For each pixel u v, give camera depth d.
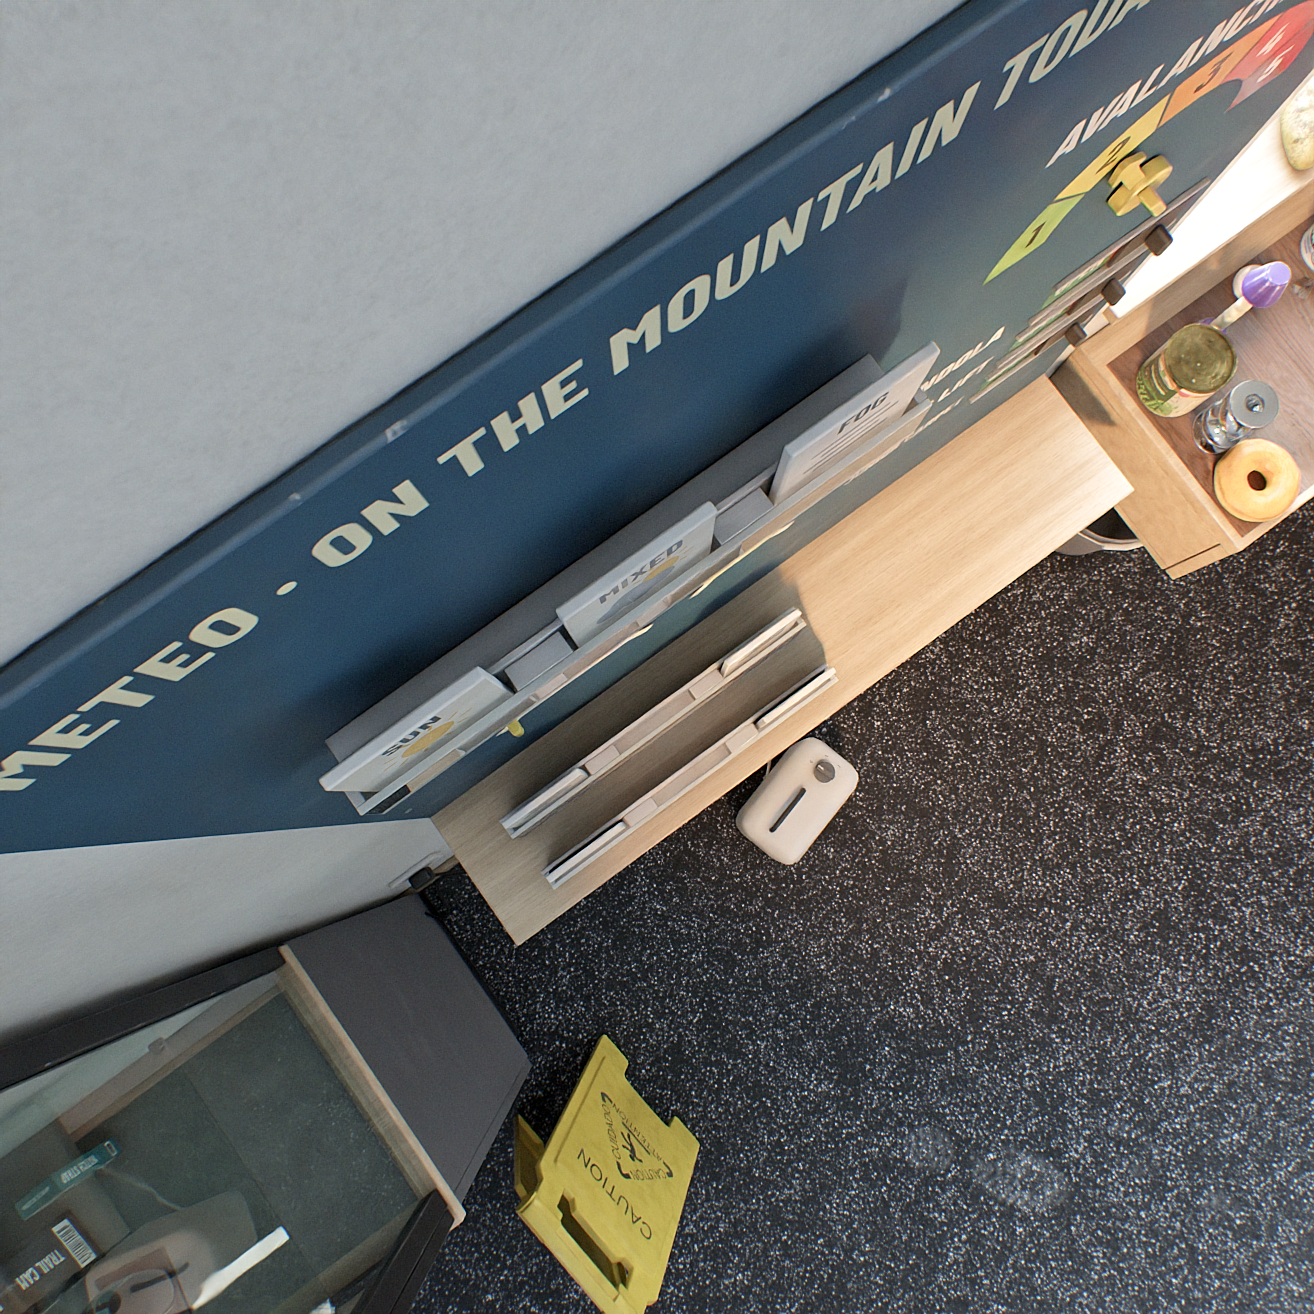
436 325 0.323
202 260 0.236
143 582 0.334
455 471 0.397
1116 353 1.366
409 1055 1.483
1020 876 2.124
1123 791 2.144
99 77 0.183
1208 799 2.143
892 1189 2.059
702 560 0.601
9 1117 1.016
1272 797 2.144
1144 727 2.158
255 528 0.337
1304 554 2.198
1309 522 2.205
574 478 0.494
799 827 1.911
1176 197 0.846
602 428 0.459
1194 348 1.282
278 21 0.196
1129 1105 2.078
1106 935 2.113
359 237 0.264
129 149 0.199
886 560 1.274
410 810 1.070
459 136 0.255
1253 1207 2.059
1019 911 2.117
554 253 0.331
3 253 0.201
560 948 2.104
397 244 0.276
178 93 0.195
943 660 2.170
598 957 2.103
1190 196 0.851
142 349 0.249
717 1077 2.079
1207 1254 2.049
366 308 0.292
